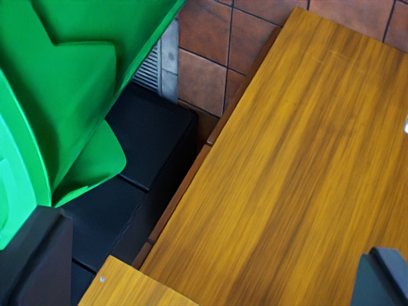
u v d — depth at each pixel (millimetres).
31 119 820
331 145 1231
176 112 1934
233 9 1599
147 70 1948
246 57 1692
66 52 863
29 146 803
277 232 1108
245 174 1182
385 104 1303
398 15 1349
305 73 1348
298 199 1151
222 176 1177
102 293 884
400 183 1180
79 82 907
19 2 784
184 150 1925
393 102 1308
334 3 1424
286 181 1175
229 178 1175
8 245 95
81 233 1648
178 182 1990
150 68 1931
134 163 1793
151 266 1060
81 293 1544
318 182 1176
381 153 1223
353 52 1396
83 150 1097
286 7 1507
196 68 1825
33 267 92
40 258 96
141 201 1723
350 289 1042
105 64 965
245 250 1084
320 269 1065
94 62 932
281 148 1222
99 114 1030
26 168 810
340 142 1236
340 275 1058
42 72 825
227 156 1206
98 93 978
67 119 905
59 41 867
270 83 1326
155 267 1059
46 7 840
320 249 1089
